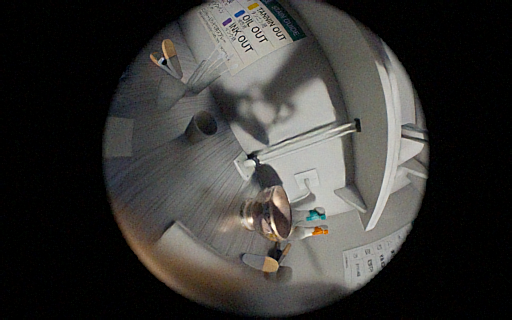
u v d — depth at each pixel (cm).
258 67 24.5
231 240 19.5
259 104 29.9
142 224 6.9
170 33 13.0
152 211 9.2
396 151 11.2
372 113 13.5
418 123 13.5
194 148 20.1
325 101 25.2
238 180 29.8
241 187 30.0
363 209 24.2
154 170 11.5
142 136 10.5
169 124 15.6
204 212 17.3
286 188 43.3
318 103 26.0
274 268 19.6
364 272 14.2
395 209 24.6
